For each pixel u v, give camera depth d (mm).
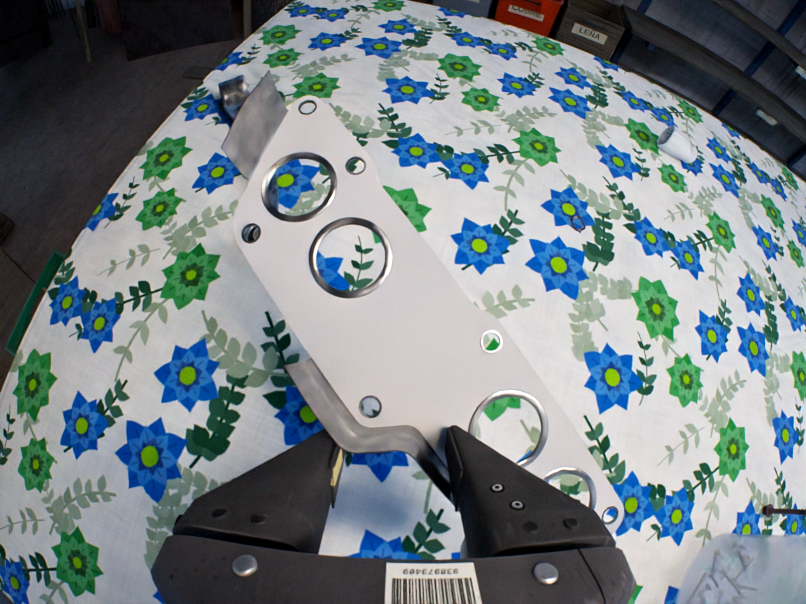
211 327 368
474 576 66
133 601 254
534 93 550
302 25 597
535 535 83
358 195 176
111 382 336
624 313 405
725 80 1324
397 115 499
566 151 499
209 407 338
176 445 321
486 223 436
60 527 269
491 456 127
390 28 602
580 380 372
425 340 168
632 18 1427
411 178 455
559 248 431
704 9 1301
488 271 412
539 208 452
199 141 465
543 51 614
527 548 80
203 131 473
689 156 501
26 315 789
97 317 361
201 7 1538
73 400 323
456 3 1589
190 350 357
